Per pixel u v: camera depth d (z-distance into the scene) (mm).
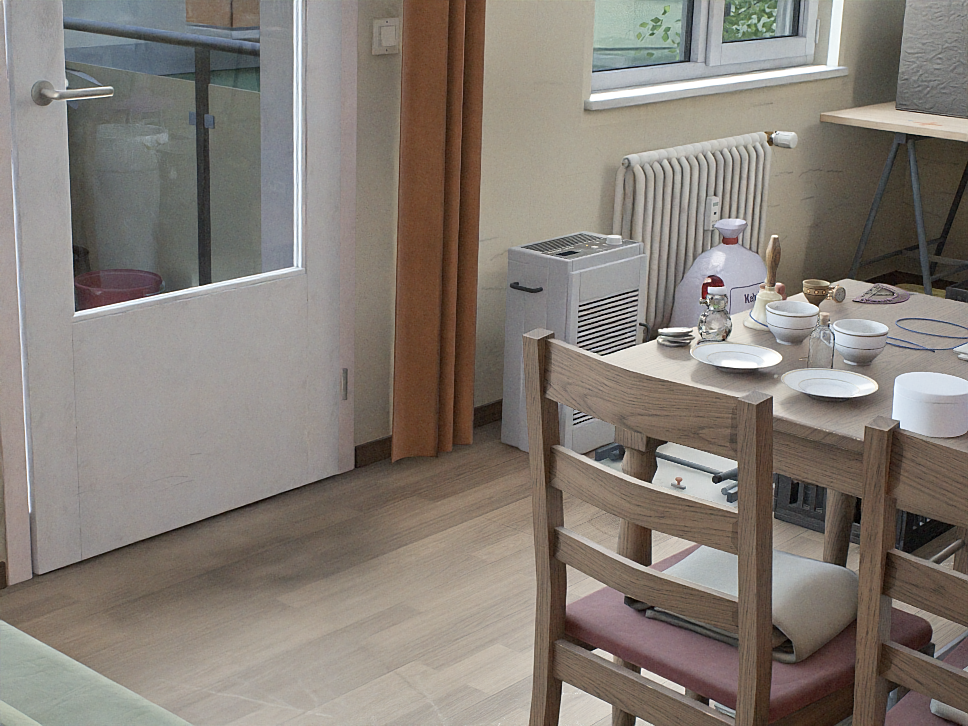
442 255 4045
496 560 3724
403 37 3859
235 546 3753
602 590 2471
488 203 4451
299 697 3083
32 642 1659
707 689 2215
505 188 4492
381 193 4129
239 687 3113
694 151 4983
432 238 4038
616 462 4305
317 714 3024
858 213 6056
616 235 4407
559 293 4224
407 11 3866
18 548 3507
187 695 3077
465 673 3197
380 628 3373
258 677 3154
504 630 3383
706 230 5080
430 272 4063
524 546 3806
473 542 3819
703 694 2225
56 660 1619
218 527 3856
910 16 5545
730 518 2066
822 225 5871
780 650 2283
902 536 3796
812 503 3941
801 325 2728
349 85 3956
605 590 2472
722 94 5205
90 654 3222
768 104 5425
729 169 5094
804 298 3069
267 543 3775
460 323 4203
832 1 5678
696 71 5236
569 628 2385
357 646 3292
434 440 4186
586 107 4672
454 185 4045
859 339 2621
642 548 2691
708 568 2430
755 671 2104
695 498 2103
